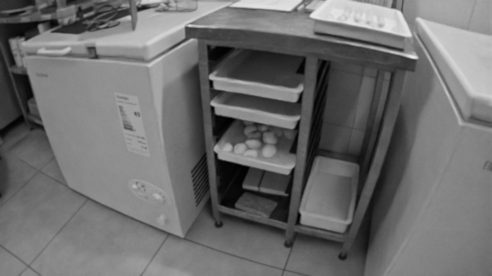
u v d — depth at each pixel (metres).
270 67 1.080
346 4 0.989
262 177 1.369
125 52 0.824
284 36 0.736
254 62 1.120
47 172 1.600
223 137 1.134
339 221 1.067
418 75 0.881
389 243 0.822
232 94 1.101
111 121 1.008
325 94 1.279
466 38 0.785
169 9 1.139
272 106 1.031
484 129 0.449
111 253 1.181
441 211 0.576
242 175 1.398
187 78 1.035
